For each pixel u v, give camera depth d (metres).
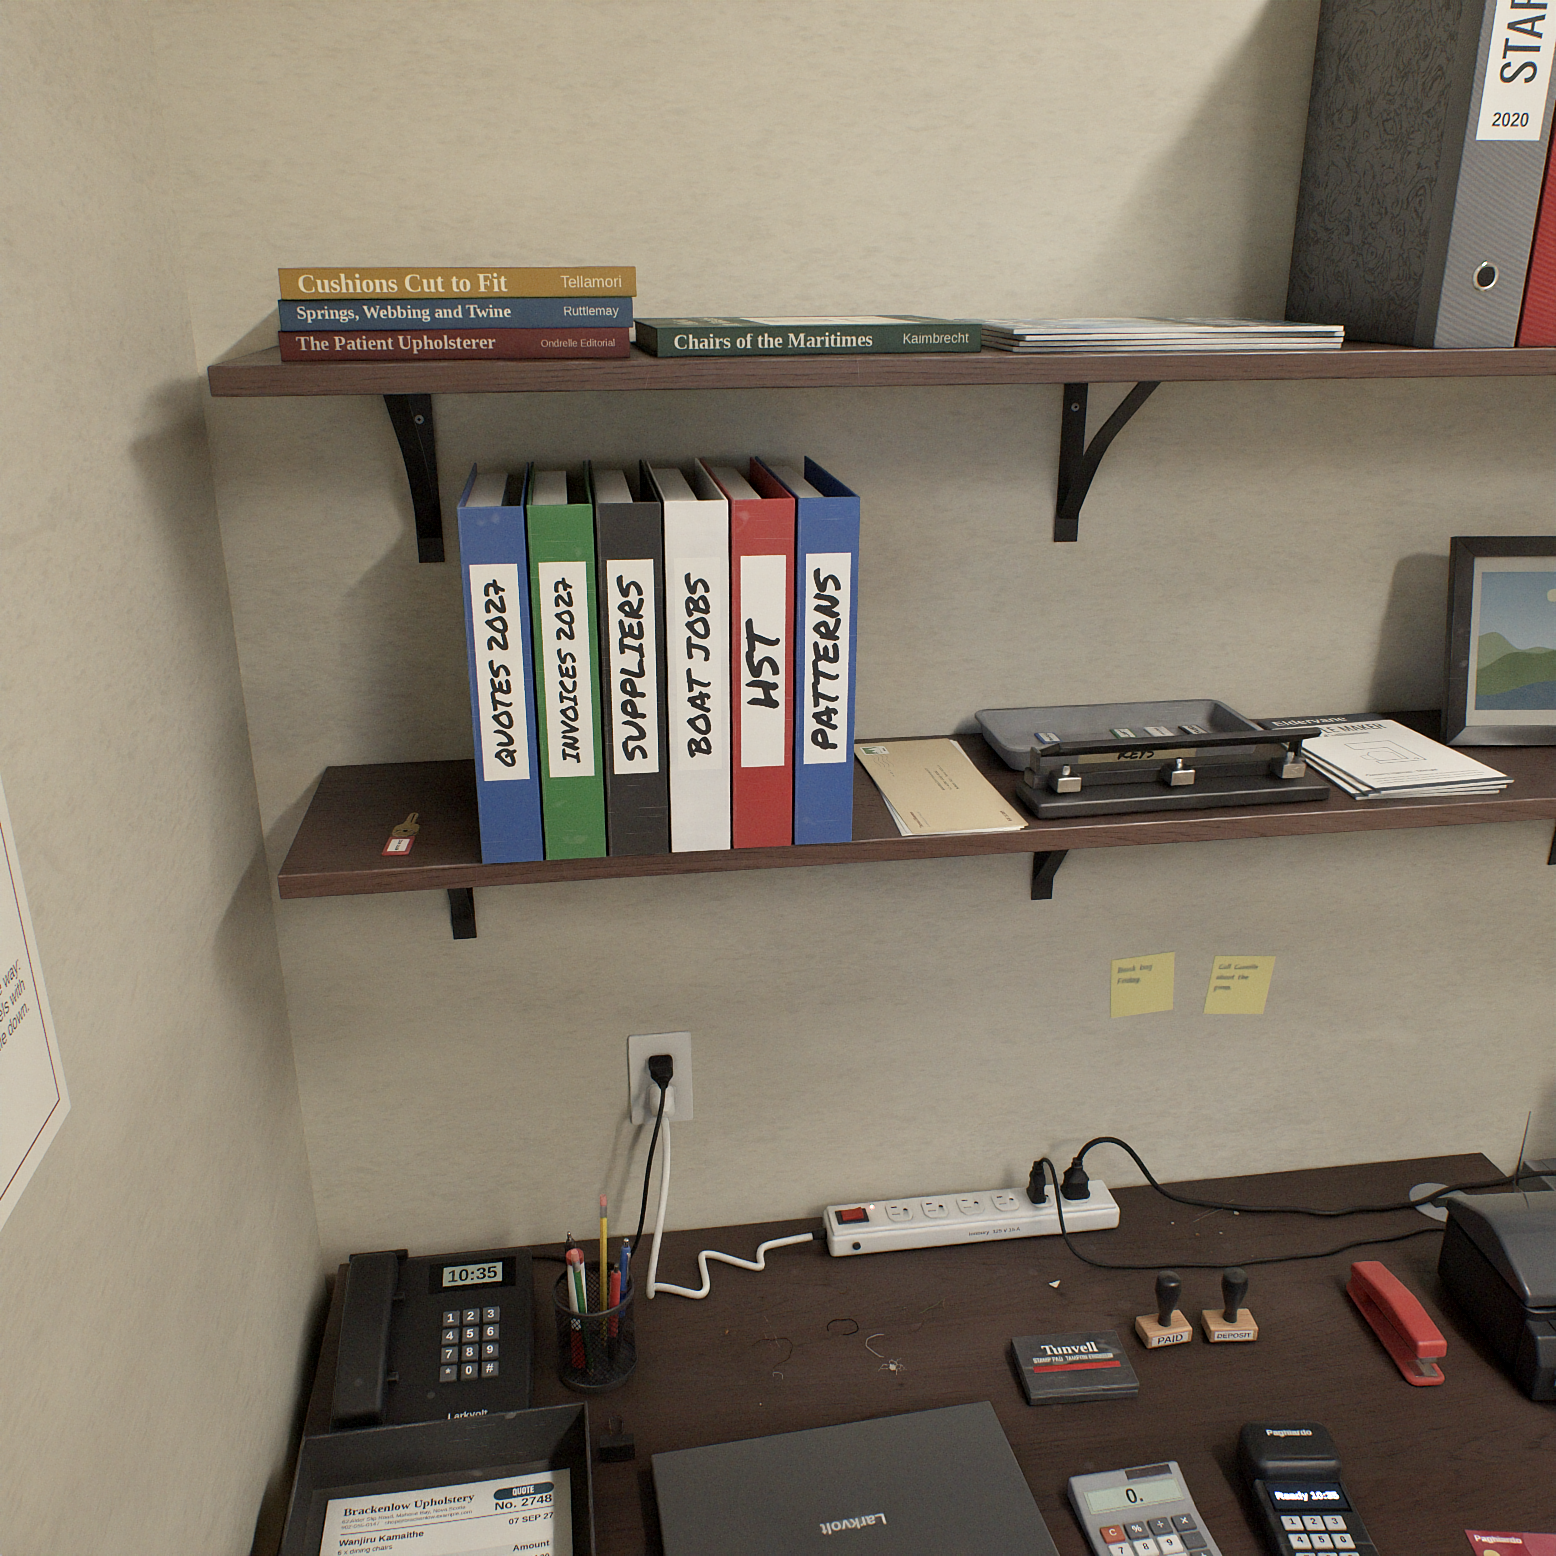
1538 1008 1.720
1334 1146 1.747
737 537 1.101
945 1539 1.206
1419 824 1.285
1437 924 1.655
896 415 1.360
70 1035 0.865
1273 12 1.285
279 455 1.290
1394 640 1.520
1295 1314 1.497
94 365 0.977
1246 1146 1.726
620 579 1.098
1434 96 1.119
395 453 1.304
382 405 1.288
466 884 1.169
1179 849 1.570
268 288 1.241
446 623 1.365
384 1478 1.291
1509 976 1.697
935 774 1.351
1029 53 1.267
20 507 0.831
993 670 1.464
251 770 1.376
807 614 1.130
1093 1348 1.427
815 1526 1.219
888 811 1.271
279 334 1.042
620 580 1.098
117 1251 0.928
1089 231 1.327
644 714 1.138
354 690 1.374
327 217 1.229
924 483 1.386
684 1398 1.390
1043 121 1.288
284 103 1.194
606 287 1.059
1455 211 1.104
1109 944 1.599
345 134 1.209
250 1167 1.288
